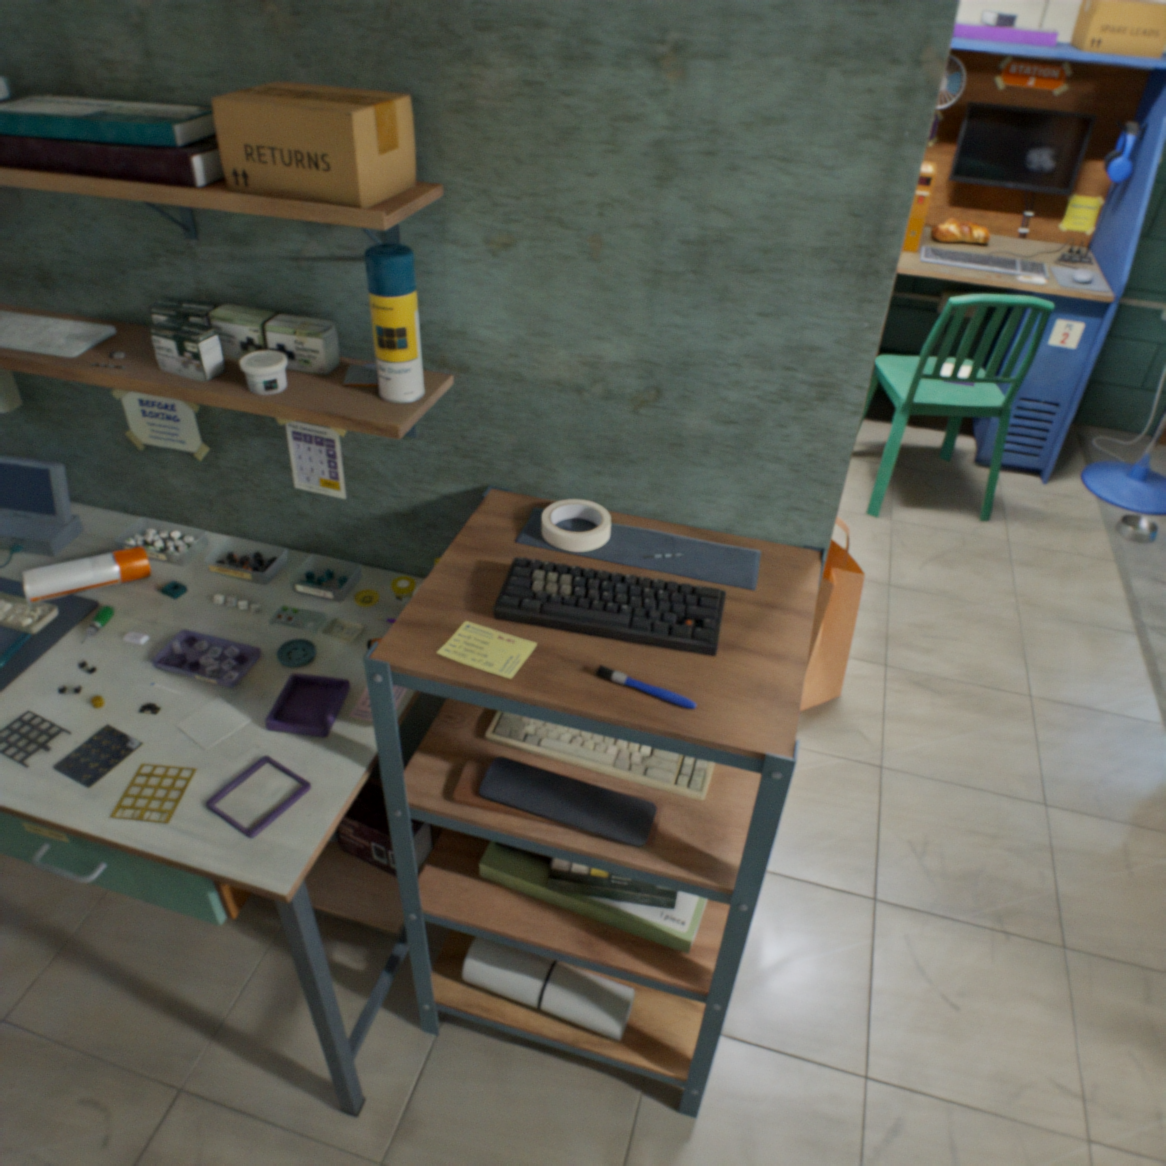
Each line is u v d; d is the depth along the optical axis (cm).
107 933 185.6
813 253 111.6
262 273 135.6
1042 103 322.5
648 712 107.6
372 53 112.3
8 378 162.1
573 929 143.8
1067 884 203.5
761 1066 169.4
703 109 105.5
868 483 341.6
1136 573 301.5
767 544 136.3
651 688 109.2
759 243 112.7
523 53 107.5
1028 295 318.5
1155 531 314.8
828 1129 160.8
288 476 158.3
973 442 371.2
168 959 181.8
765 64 101.0
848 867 205.5
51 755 126.9
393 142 110.4
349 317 135.9
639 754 135.8
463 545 133.3
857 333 115.8
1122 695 253.9
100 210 137.2
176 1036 169.6
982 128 325.2
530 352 130.7
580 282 122.4
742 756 104.4
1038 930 194.0
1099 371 373.4
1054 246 344.5
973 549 309.1
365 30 110.9
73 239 141.7
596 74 106.6
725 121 105.6
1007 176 331.8
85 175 117.1
